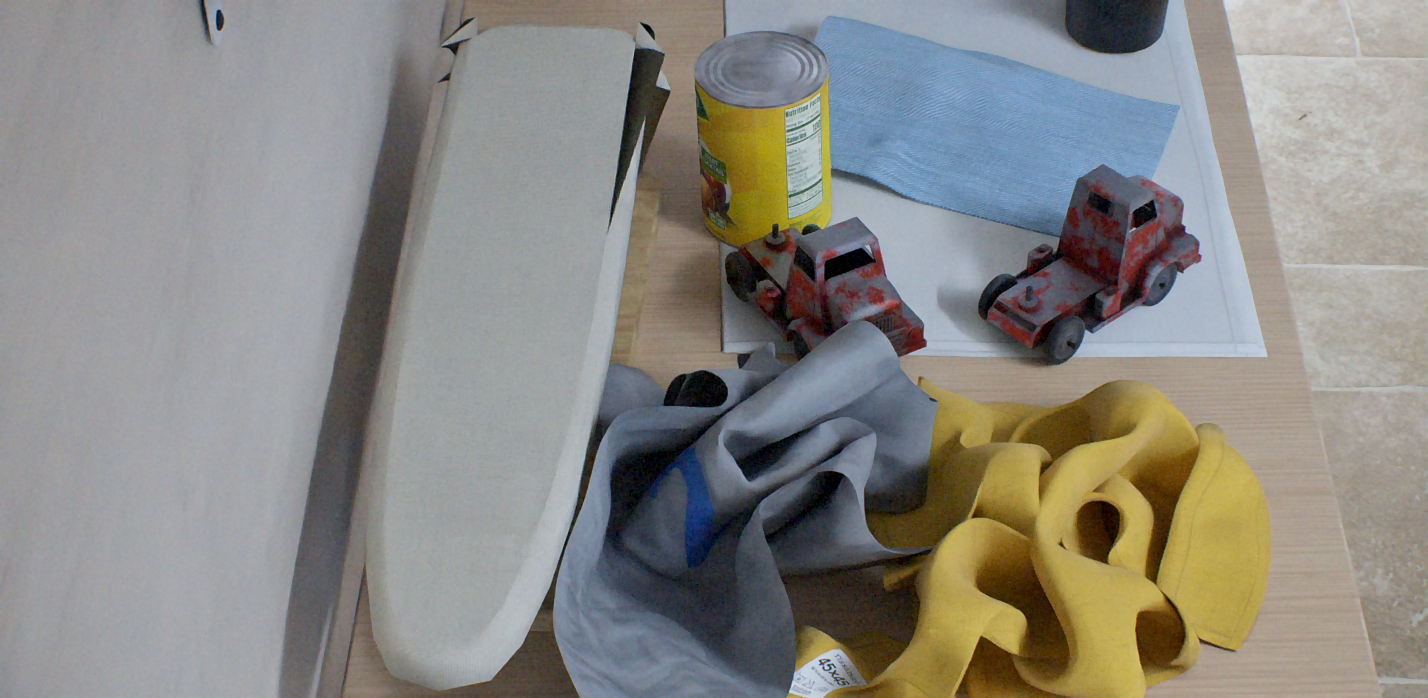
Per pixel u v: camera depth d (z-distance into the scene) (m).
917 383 1.463
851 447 1.282
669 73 1.697
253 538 1.138
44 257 0.803
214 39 1.025
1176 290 1.522
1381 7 3.382
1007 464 1.297
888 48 1.675
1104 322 1.475
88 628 0.862
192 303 1.011
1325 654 1.306
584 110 1.464
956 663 1.232
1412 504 2.675
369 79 1.450
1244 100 1.673
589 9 1.755
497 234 1.378
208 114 1.035
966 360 1.478
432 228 1.382
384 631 1.164
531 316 1.326
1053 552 1.264
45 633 0.810
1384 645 2.525
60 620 0.827
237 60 1.090
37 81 0.792
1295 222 3.036
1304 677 1.294
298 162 1.234
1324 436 2.754
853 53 1.678
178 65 0.981
